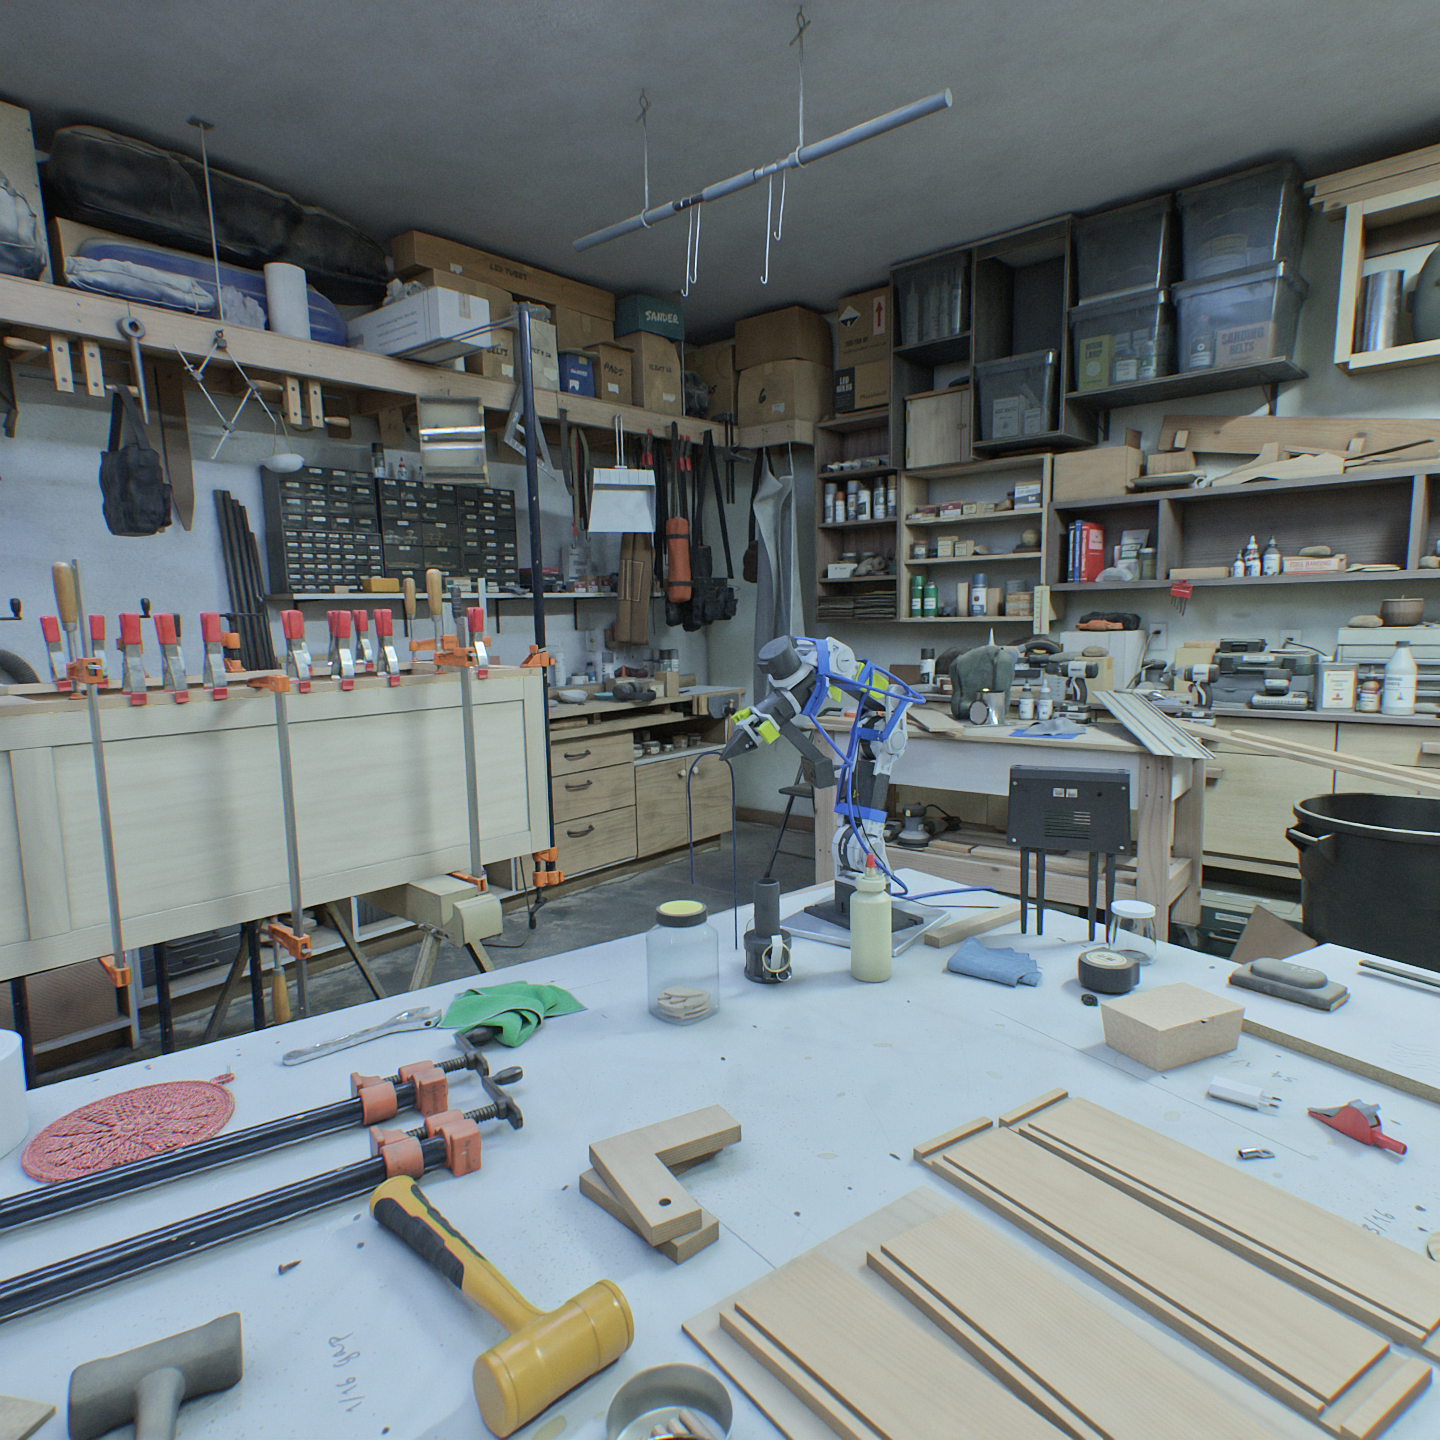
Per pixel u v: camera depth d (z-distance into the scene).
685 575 4.658
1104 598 4.323
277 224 3.373
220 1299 0.831
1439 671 3.325
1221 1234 0.865
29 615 3.288
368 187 3.503
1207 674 3.320
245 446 3.772
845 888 1.691
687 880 4.623
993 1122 1.068
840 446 5.086
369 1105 1.079
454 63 2.735
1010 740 3.289
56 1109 1.158
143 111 2.992
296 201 3.618
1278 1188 0.928
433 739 2.205
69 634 1.711
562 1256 0.866
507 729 2.343
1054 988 1.427
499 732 2.328
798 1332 0.747
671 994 1.365
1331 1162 0.992
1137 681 4.150
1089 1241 0.854
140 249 3.110
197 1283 0.851
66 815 1.717
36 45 2.665
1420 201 3.339
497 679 2.306
